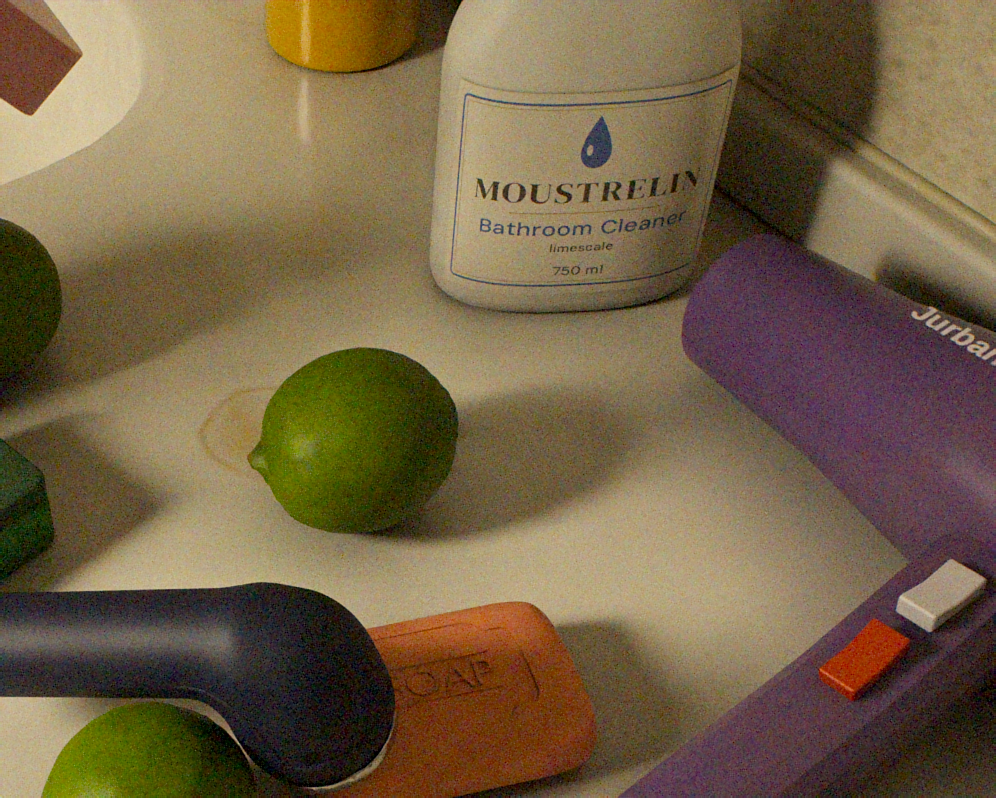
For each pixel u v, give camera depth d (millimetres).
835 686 477
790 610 552
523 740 495
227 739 472
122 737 460
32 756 530
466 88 582
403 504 553
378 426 537
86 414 629
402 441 540
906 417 520
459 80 583
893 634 477
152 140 739
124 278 679
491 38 567
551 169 596
